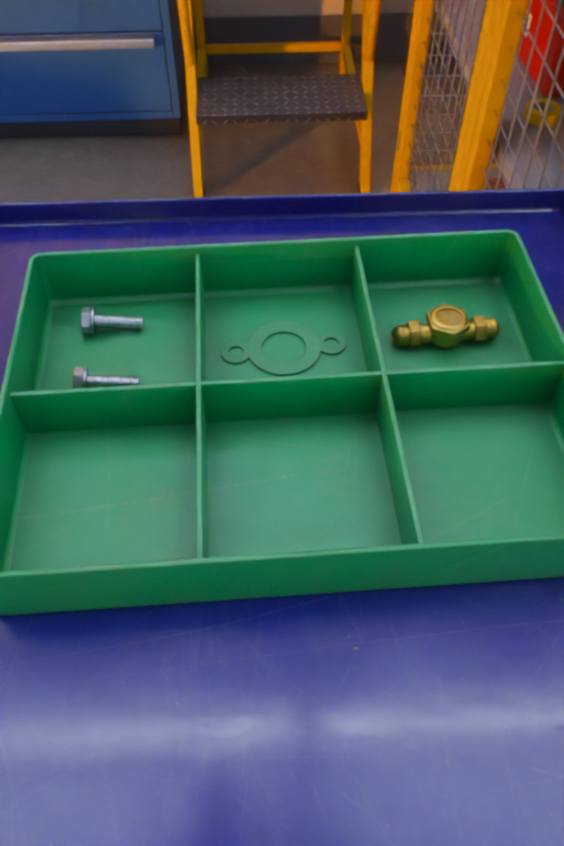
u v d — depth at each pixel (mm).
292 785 360
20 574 376
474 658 398
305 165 2207
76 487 464
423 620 412
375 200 633
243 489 462
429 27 1611
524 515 449
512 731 375
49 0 1971
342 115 1924
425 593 422
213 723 378
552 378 485
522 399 500
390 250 554
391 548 384
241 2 2441
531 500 456
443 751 369
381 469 471
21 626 411
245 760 367
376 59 2598
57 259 538
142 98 2192
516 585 425
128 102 2200
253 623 411
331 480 466
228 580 398
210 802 355
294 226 634
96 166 2210
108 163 2219
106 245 619
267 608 417
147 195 2117
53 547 437
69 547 437
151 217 638
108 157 2240
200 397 457
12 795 358
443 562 399
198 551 390
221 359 531
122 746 371
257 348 535
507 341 541
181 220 639
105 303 569
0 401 448
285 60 2588
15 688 390
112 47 2040
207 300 570
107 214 634
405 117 1838
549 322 495
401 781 361
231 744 372
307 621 412
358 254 541
